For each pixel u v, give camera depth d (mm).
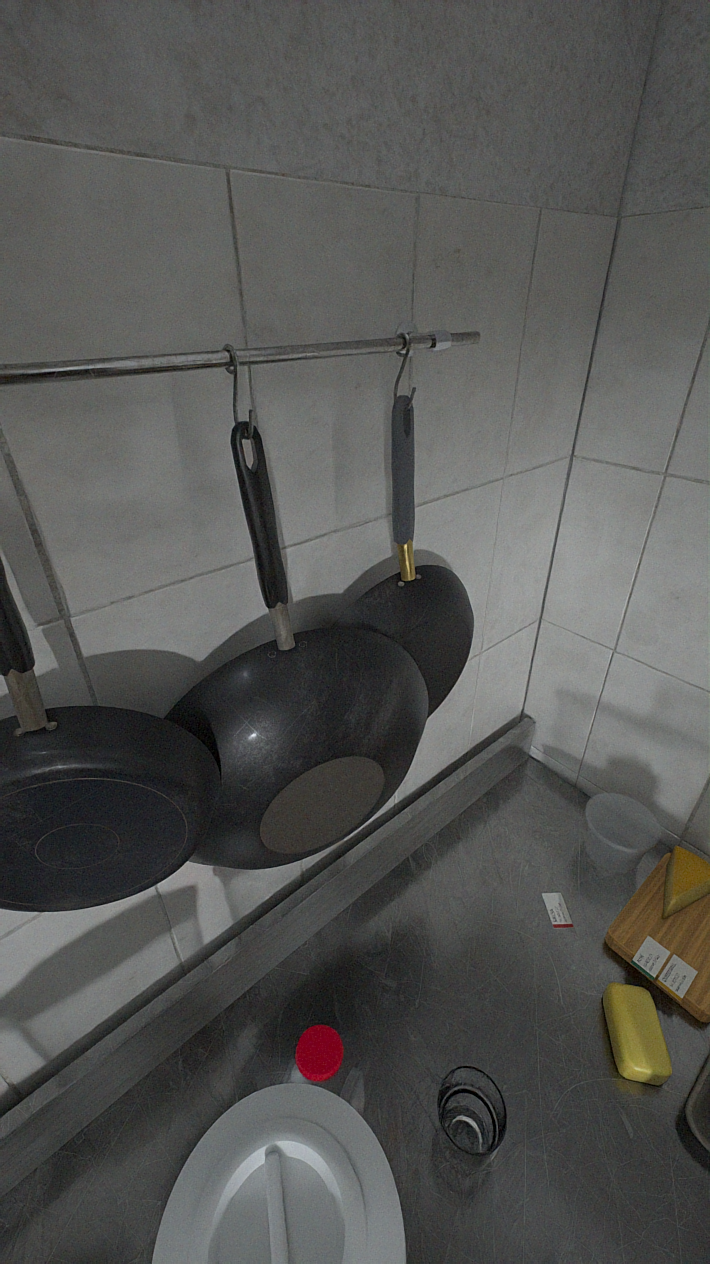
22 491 397
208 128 387
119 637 489
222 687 507
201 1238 375
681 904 845
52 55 324
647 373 756
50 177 341
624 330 759
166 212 387
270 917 777
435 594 645
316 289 482
